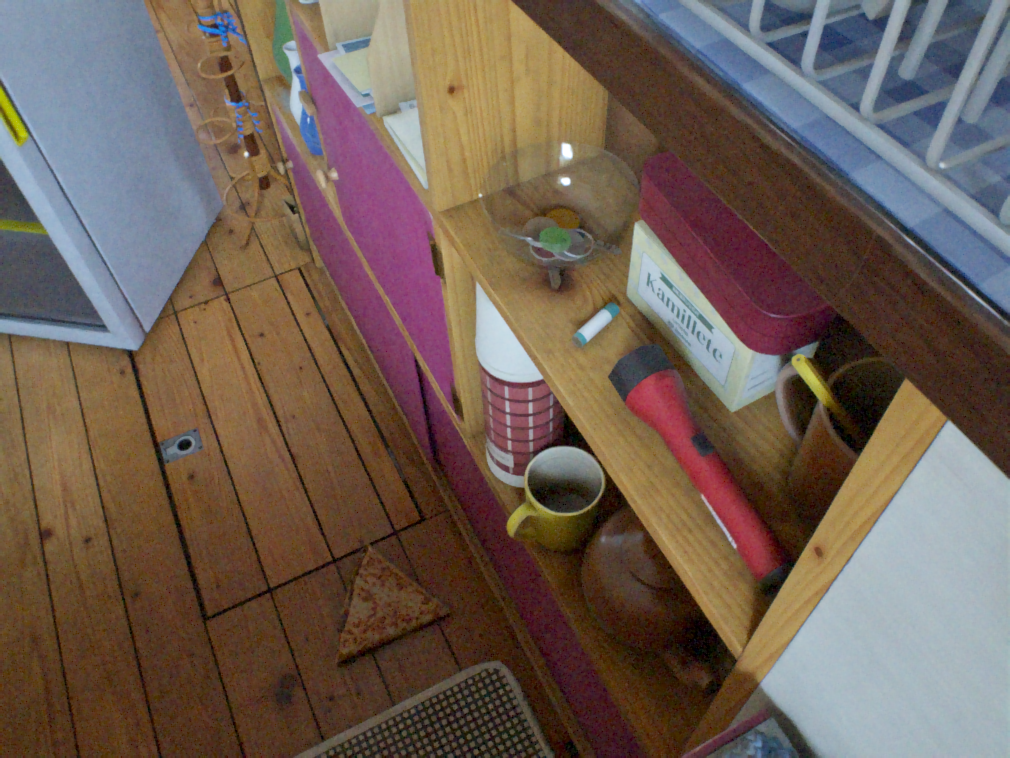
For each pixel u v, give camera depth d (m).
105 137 1.452
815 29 0.234
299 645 1.271
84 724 1.204
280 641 1.275
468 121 0.616
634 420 0.536
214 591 1.331
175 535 1.396
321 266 1.785
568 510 0.869
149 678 1.245
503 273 0.623
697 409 0.539
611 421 0.536
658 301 0.563
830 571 0.324
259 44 1.366
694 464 0.483
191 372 1.618
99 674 1.251
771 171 0.253
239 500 1.458
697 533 0.484
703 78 0.270
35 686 1.241
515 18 0.570
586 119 0.670
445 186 0.652
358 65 0.790
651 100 0.300
